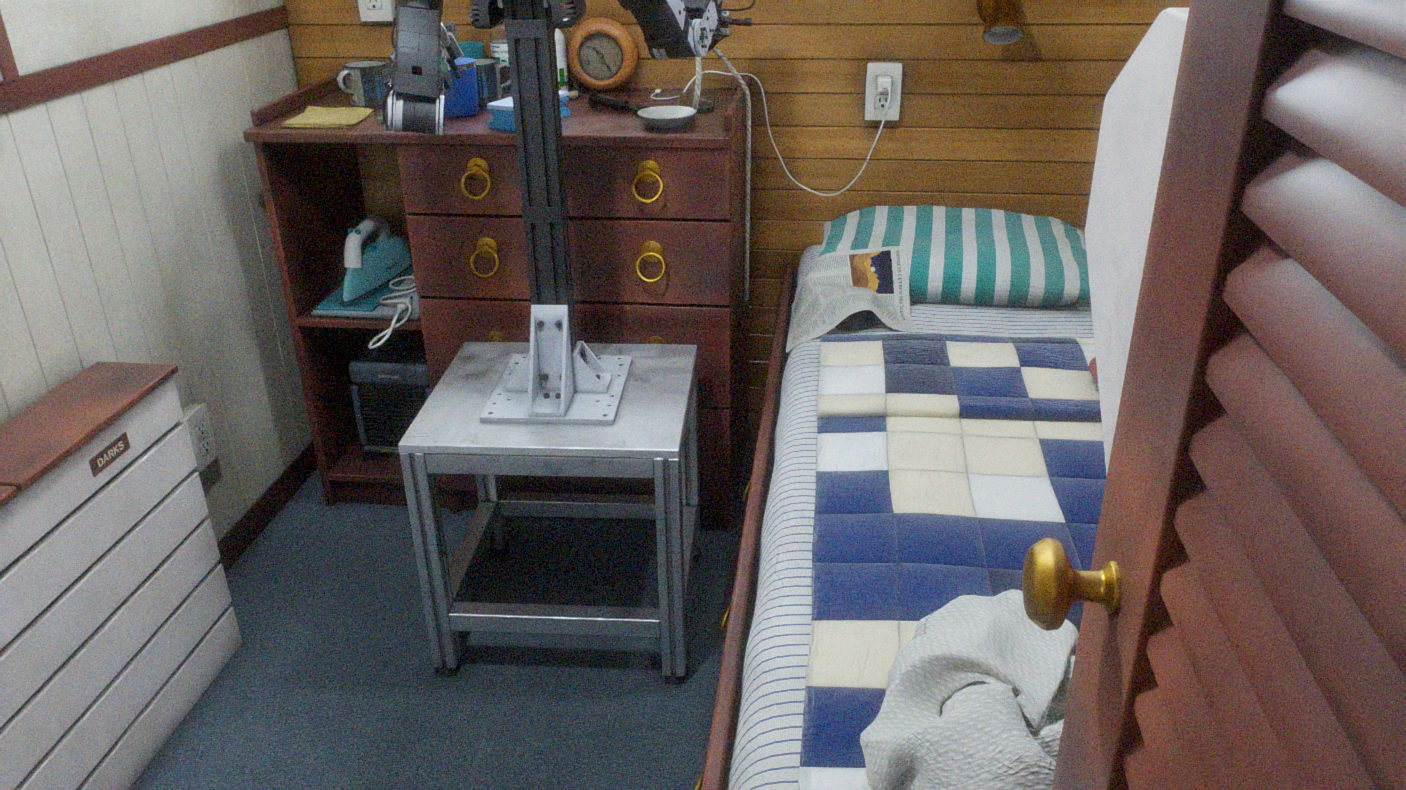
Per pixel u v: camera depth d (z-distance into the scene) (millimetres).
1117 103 498
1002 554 1281
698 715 1821
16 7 1596
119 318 1856
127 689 1680
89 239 1773
